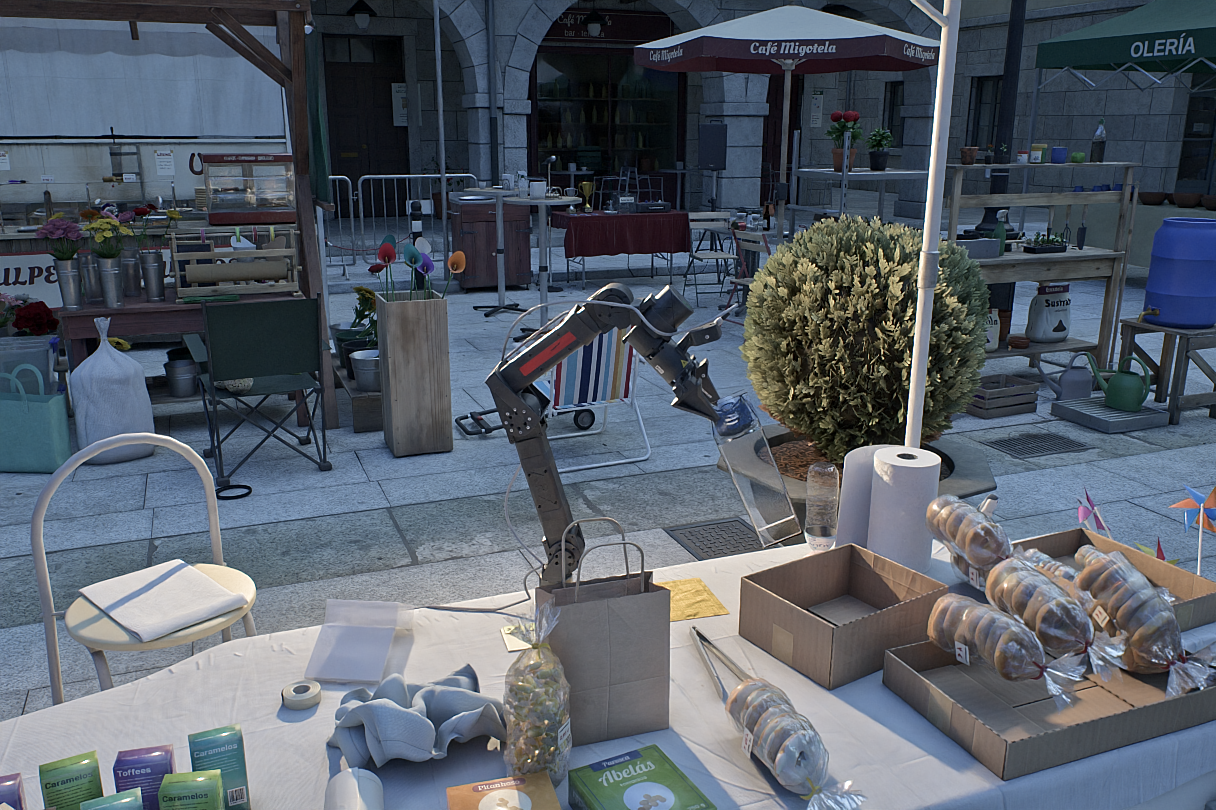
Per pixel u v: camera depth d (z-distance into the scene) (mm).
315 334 4661
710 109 14076
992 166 5742
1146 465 5006
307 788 1348
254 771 1383
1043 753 1381
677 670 1643
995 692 1575
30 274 7019
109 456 4958
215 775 1189
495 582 3704
